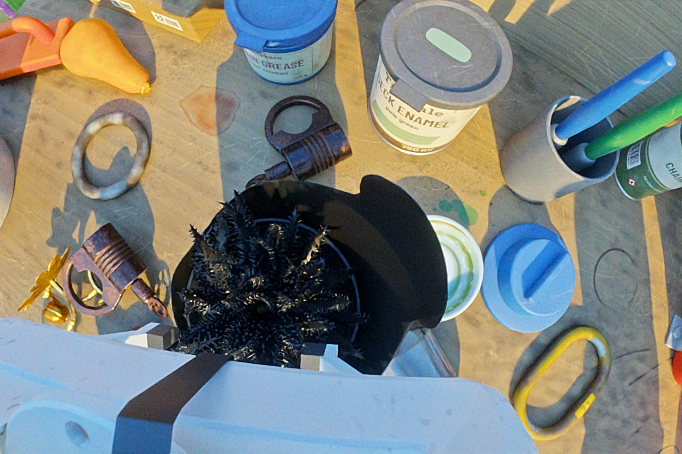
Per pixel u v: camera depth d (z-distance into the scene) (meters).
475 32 0.267
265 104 0.375
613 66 0.343
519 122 0.386
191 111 0.370
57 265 0.308
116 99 0.369
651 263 0.372
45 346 0.105
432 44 0.263
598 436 0.340
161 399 0.068
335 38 0.390
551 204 0.375
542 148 0.294
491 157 0.378
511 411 0.089
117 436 0.056
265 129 0.358
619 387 0.349
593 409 0.345
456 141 0.379
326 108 0.361
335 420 0.090
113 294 0.316
